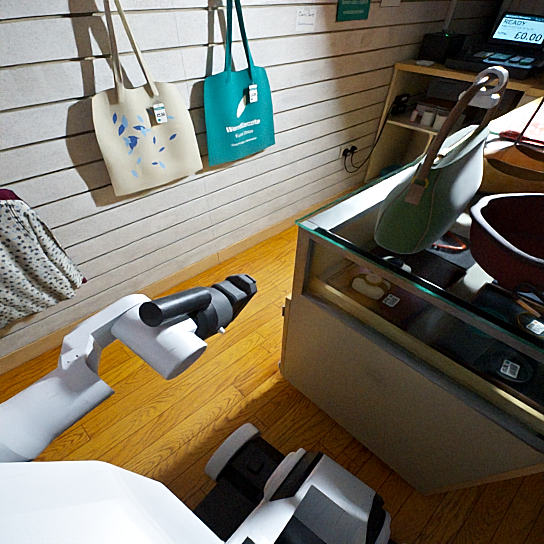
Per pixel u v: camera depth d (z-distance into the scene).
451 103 1.955
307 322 0.803
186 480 1.018
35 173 0.933
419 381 0.618
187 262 1.611
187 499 0.981
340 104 1.647
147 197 1.232
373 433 0.917
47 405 0.310
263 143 1.396
